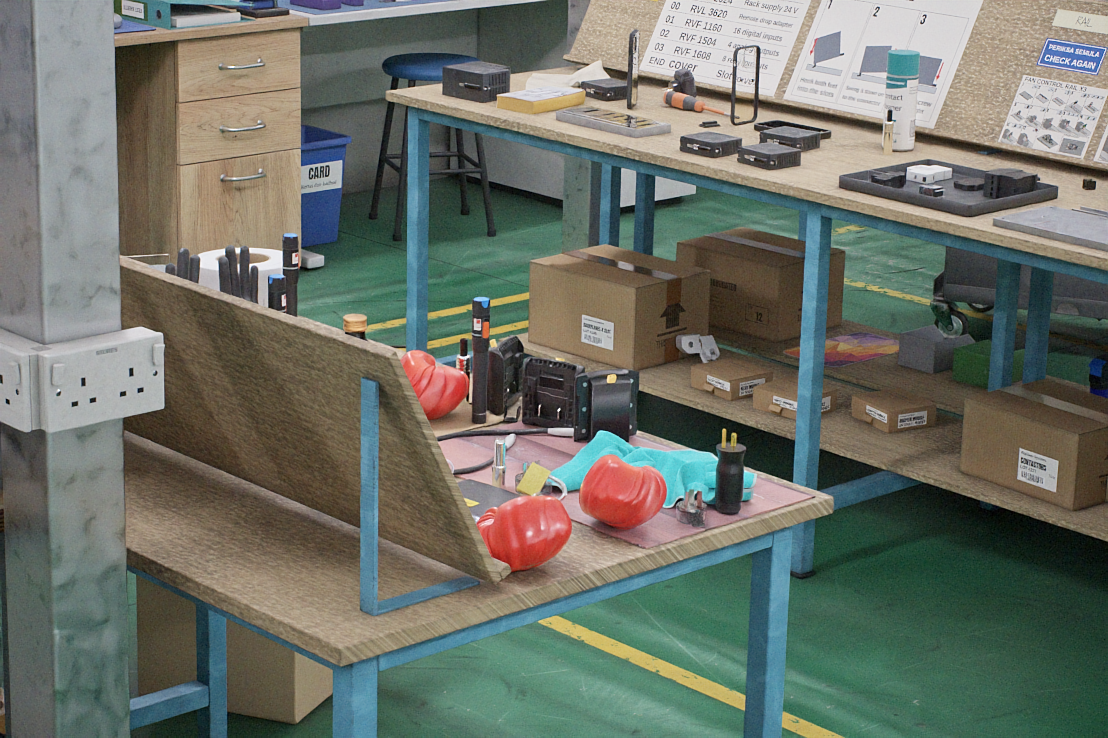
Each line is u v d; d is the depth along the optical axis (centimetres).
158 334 283.6
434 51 845.1
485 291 738.2
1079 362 683.0
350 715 284.3
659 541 309.6
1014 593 520.9
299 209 743.0
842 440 556.2
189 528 310.8
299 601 289.1
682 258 644.4
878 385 597.6
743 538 317.5
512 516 295.5
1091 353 691.6
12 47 273.0
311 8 741.9
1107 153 516.5
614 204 637.6
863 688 473.2
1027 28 538.5
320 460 303.4
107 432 286.9
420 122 589.7
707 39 596.0
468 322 706.1
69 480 284.9
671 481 325.8
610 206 636.9
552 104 570.5
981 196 496.7
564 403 347.6
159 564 299.8
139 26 702.1
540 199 850.7
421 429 279.0
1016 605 514.7
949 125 543.9
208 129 715.4
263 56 722.5
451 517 288.0
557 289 613.6
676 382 594.7
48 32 270.6
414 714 457.3
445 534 292.1
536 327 621.0
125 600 293.8
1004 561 538.4
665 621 502.0
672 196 845.9
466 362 358.5
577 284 608.7
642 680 474.2
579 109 563.3
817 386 515.8
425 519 293.3
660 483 311.2
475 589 293.9
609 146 538.9
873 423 566.1
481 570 291.5
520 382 362.4
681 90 583.8
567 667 479.1
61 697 290.8
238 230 730.1
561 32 826.6
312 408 295.5
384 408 282.0
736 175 513.8
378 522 303.2
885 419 561.2
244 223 730.9
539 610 300.3
